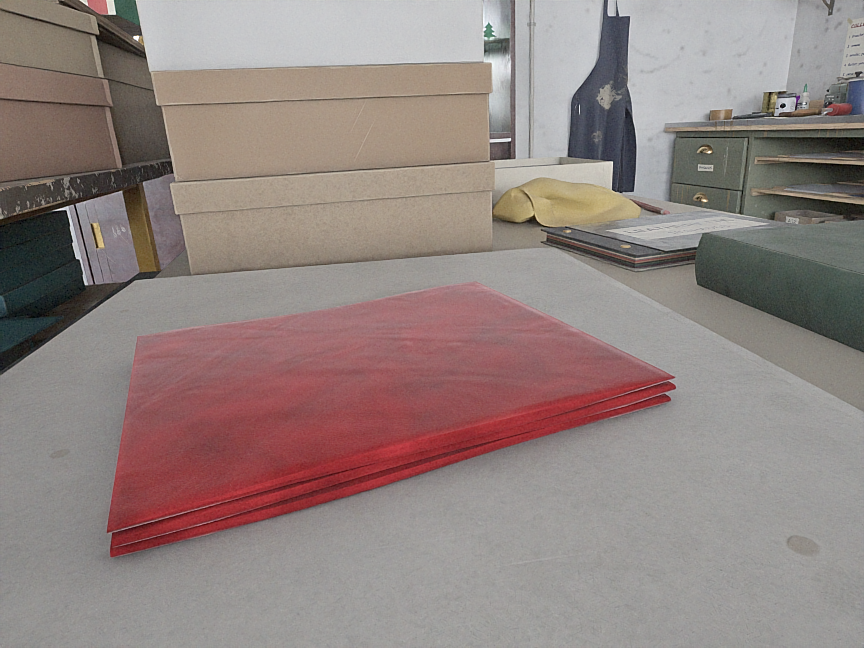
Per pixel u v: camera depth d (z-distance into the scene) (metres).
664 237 0.543
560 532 0.159
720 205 2.599
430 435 0.186
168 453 0.186
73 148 0.546
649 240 0.533
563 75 2.730
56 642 0.132
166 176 2.209
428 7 0.511
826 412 0.215
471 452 0.195
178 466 0.178
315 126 0.519
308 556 0.155
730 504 0.167
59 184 0.483
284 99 0.503
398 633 0.130
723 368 0.257
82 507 0.181
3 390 0.274
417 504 0.174
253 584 0.146
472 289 0.352
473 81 0.539
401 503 0.175
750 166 2.427
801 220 2.315
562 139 2.825
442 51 0.525
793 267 0.342
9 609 0.142
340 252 0.554
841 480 0.175
